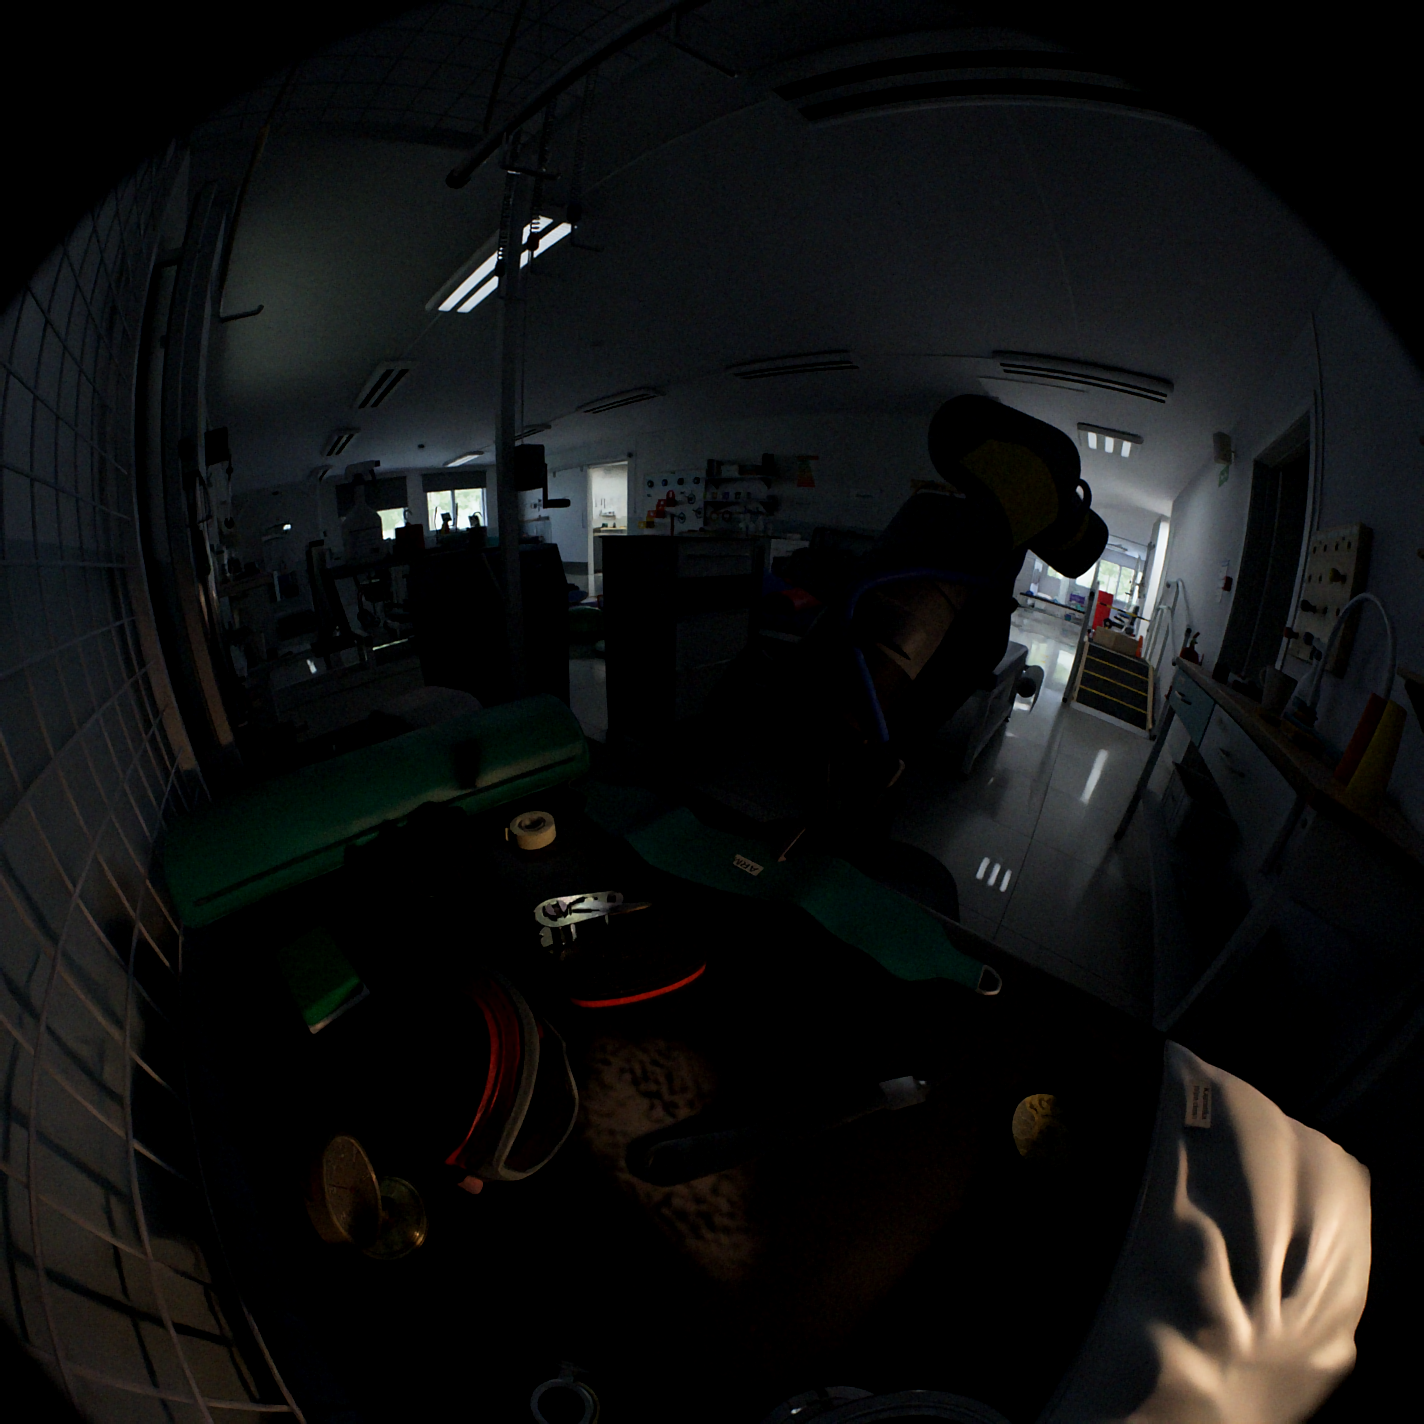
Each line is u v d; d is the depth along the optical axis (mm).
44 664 227
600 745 804
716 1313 194
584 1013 380
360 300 1323
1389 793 328
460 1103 300
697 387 3948
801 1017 381
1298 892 361
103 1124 156
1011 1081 314
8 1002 99
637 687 1827
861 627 251
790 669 292
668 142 622
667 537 1415
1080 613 9014
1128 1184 215
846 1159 278
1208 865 1038
